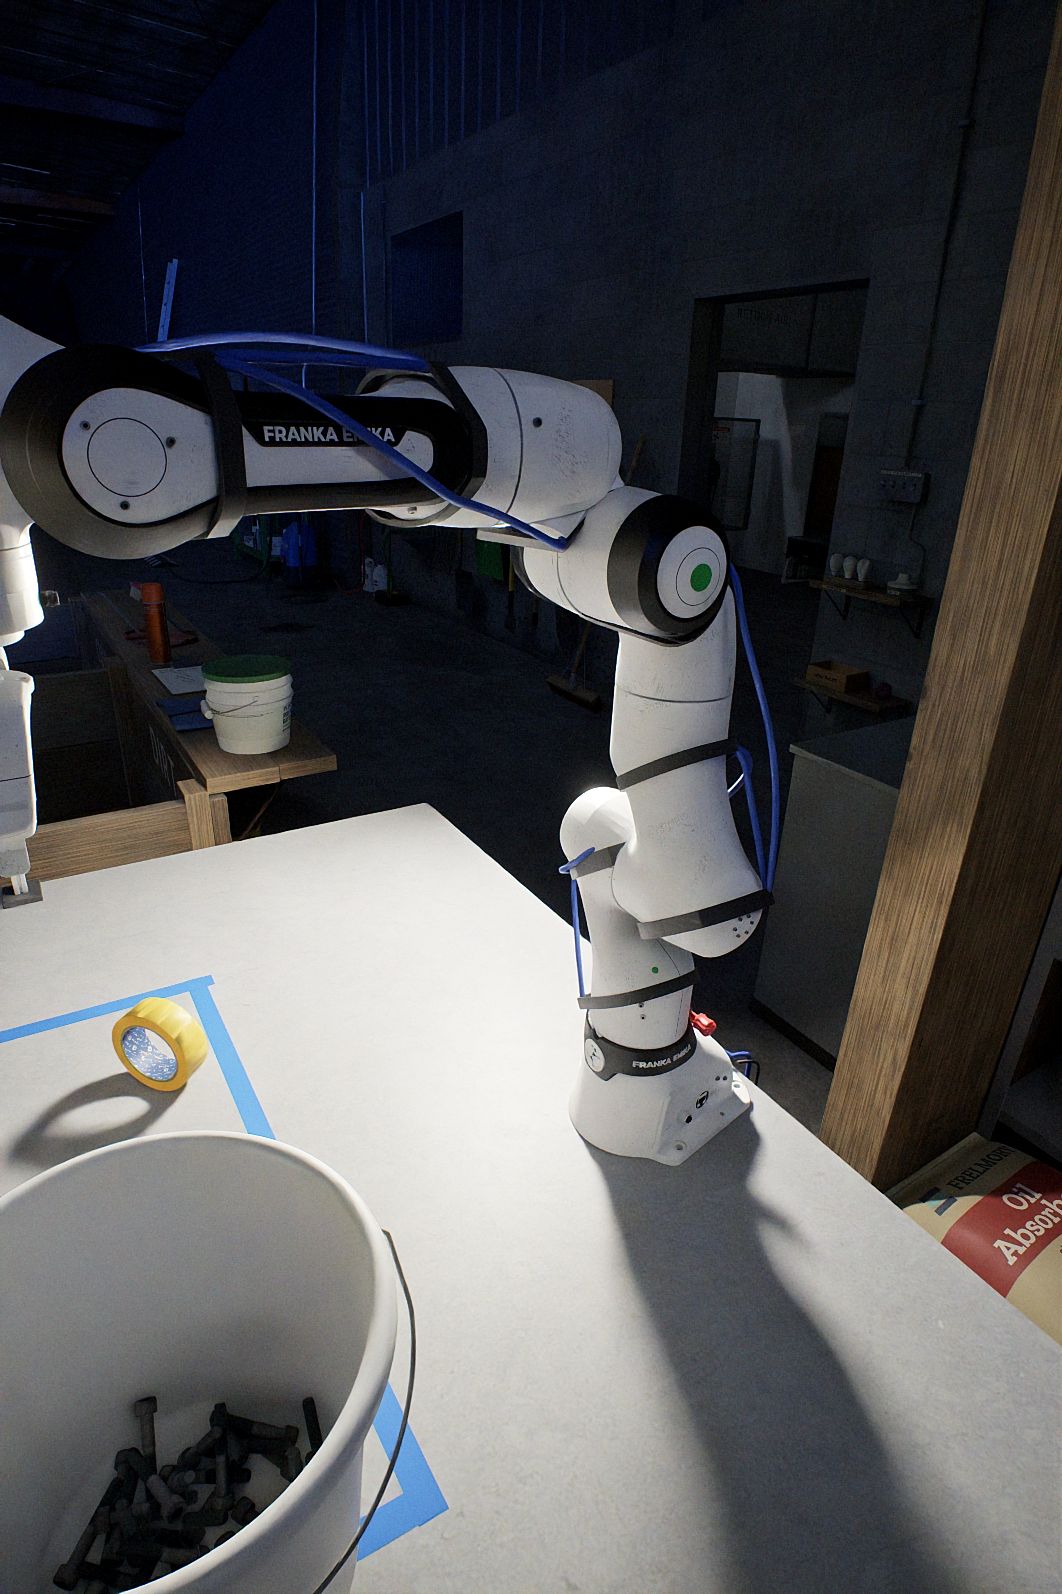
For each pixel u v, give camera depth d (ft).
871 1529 2.026
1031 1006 5.815
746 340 23.344
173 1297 2.086
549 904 9.408
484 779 12.582
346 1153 3.088
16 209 53.415
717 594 2.141
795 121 11.007
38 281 73.243
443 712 15.351
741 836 11.113
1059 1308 4.764
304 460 1.497
